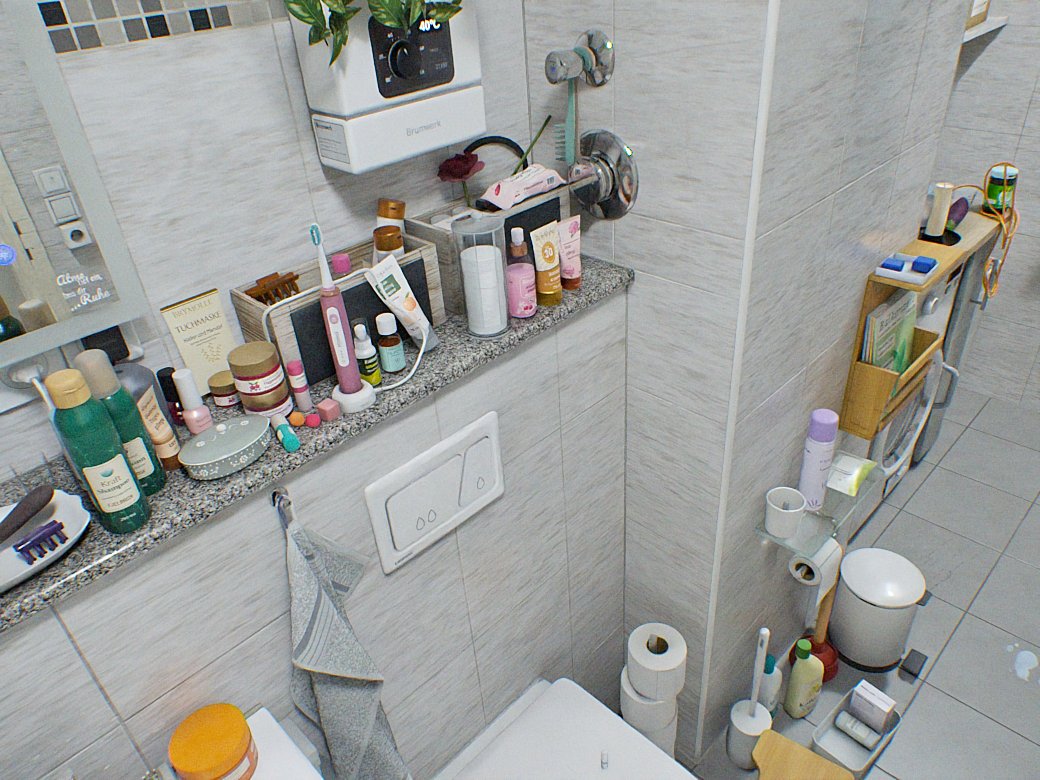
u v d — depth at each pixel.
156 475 0.837
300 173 1.018
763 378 1.283
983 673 1.948
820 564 1.580
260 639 0.974
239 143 0.945
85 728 0.835
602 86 1.148
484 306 1.069
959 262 1.994
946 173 2.732
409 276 1.064
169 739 0.924
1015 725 1.824
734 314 1.156
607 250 1.288
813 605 2.079
